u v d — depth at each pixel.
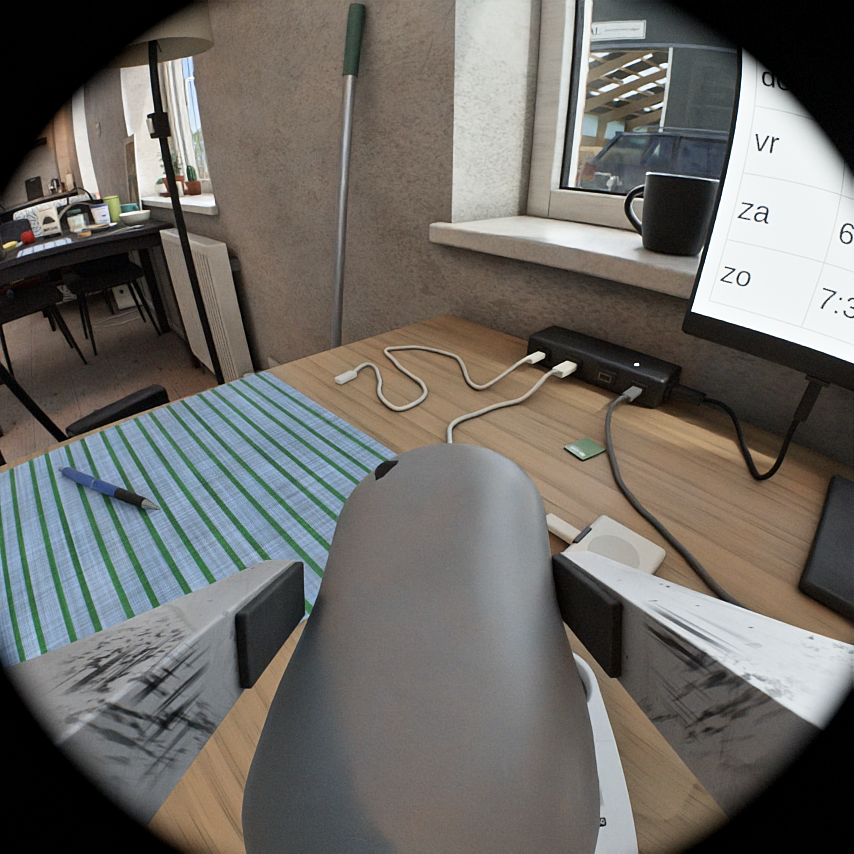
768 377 0.432
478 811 0.052
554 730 0.061
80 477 0.345
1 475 0.359
